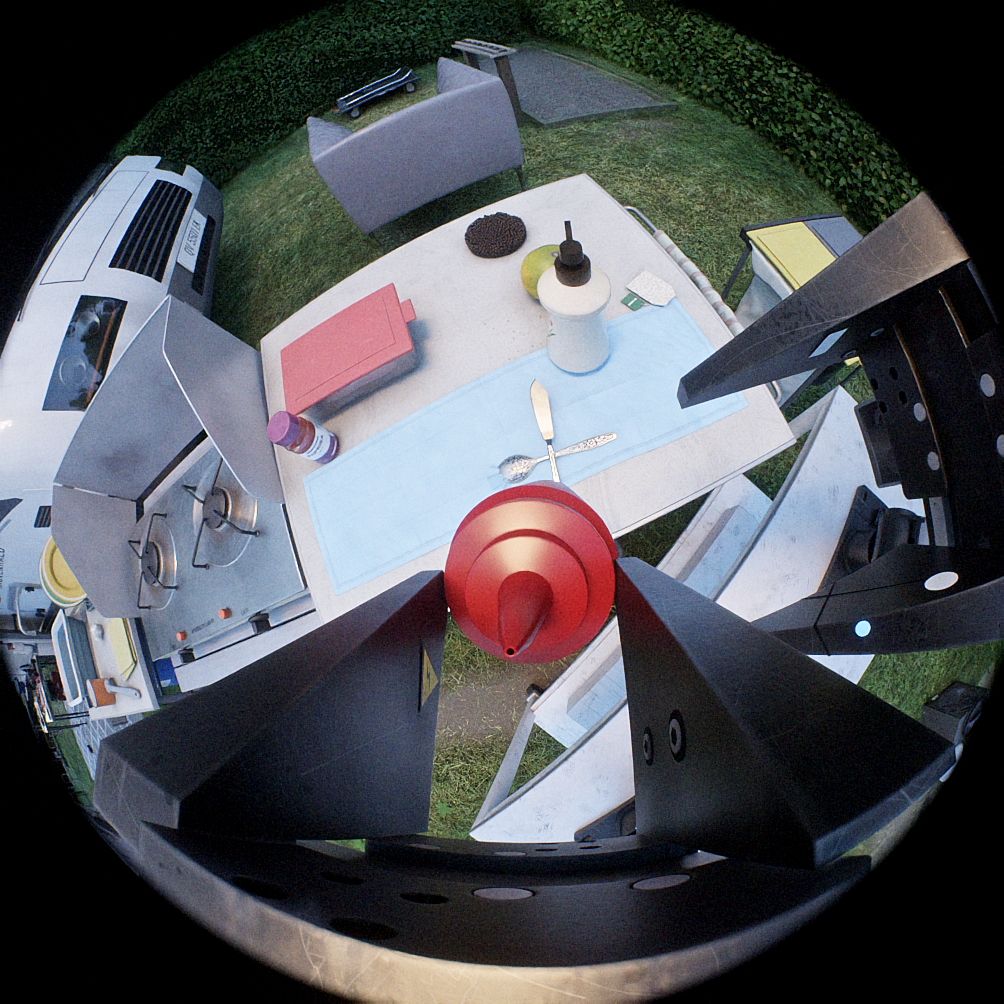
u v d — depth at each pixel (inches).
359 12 41.17
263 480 17.96
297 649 2.16
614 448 16.08
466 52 46.49
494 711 45.20
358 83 77.11
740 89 38.33
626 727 16.33
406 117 30.80
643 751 2.56
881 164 22.09
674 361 16.07
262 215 75.66
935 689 28.43
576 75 64.20
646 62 52.68
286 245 69.03
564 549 3.72
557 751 42.78
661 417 15.87
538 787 16.57
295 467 19.33
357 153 33.40
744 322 30.95
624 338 16.72
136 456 22.62
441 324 18.80
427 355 18.64
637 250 17.35
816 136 32.19
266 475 18.39
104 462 20.23
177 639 21.08
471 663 46.83
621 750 16.14
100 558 21.07
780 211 46.73
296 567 19.38
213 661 23.57
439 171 41.25
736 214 48.60
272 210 75.37
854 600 2.82
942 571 1.97
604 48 56.02
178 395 20.74
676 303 16.47
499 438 17.12
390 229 61.85
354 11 39.44
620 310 17.01
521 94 65.24
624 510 15.66
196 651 24.11
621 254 17.49
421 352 18.75
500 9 55.15
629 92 59.02
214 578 20.75
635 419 16.03
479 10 53.47
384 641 2.64
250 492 16.54
